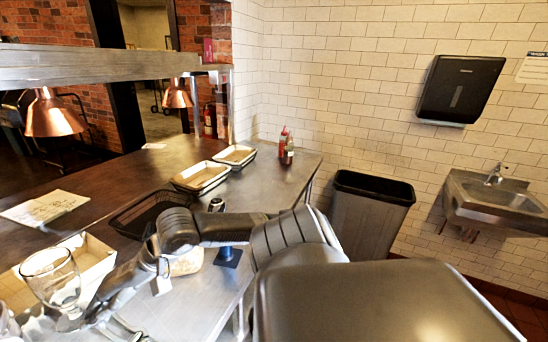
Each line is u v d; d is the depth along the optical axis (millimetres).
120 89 2954
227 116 1555
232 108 1478
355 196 1541
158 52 925
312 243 234
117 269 450
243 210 926
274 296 154
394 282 168
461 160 1473
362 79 1504
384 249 1635
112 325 518
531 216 1145
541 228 1151
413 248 1847
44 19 2831
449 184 1473
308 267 177
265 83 1768
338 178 1713
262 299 157
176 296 587
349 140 1696
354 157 1733
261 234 272
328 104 1650
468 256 1703
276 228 270
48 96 724
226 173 1100
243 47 1432
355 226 1645
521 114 1274
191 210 908
